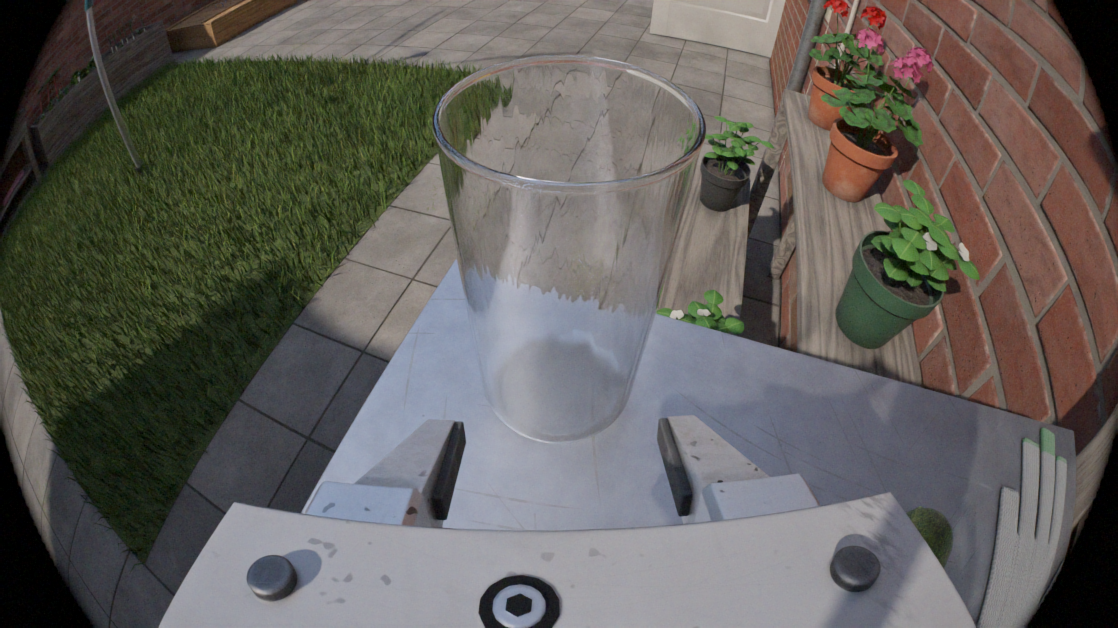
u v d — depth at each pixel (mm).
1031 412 295
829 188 775
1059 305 280
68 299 1315
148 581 746
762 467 198
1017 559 140
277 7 3627
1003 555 145
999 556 146
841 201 763
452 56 2592
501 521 182
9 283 1316
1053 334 283
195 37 3126
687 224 1153
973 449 195
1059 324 275
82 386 1050
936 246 430
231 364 1200
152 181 1738
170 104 2256
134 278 1403
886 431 207
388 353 1257
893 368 534
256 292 1381
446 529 52
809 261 658
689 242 1111
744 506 66
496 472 196
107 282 1324
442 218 1623
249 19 3372
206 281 1360
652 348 240
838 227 714
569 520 183
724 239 1123
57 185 1858
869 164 677
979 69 456
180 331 1223
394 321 1328
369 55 2655
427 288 1412
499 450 203
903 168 722
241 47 3042
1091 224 228
